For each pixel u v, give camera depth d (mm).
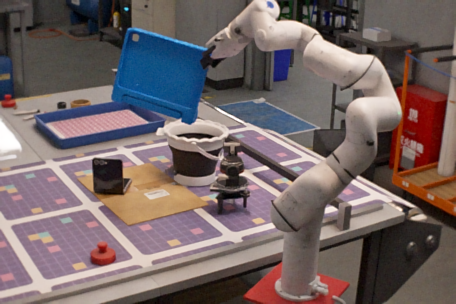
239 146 2249
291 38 1834
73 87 6687
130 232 2147
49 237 2097
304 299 1854
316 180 1649
